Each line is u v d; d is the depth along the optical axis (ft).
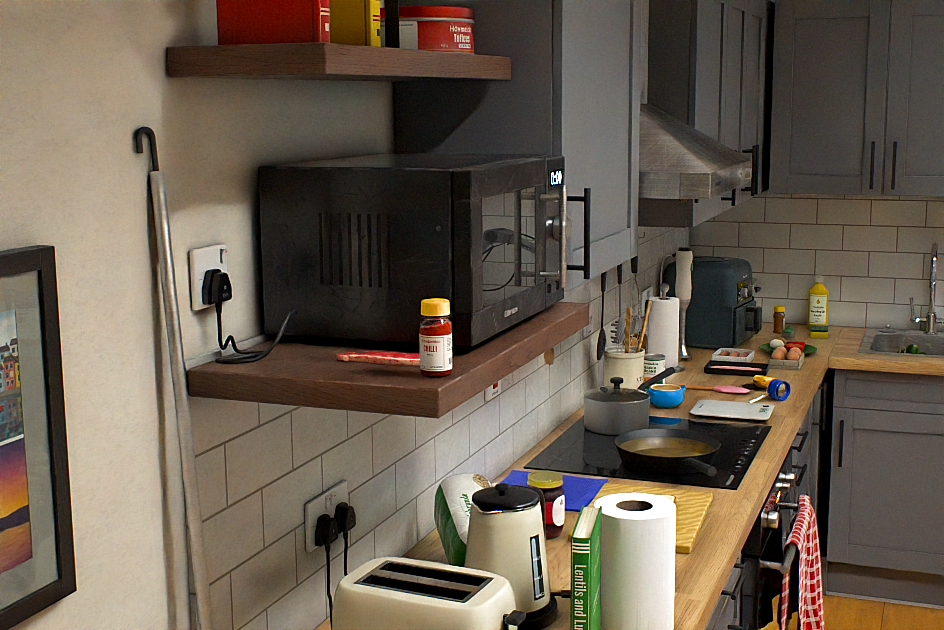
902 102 14.429
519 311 6.544
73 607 5.112
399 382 5.409
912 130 14.464
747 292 14.933
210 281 5.799
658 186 9.288
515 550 6.950
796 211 16.087
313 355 5.996
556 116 7.392
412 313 6.008
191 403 5.779
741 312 14.668
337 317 6.158
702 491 9.459
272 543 6.559
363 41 5.935
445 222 5.869
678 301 13.513
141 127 5.332
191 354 5.816
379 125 7.579
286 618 6.746
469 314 5.905
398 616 5.894
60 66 4.861
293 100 6.581
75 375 5.045
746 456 10.302
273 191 6.171
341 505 7.152
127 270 5.328
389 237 5.984
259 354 5.961
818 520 15.744
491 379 5.891
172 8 5.530
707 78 11.716
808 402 12.408
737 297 14.605
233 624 6.234
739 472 9.867
